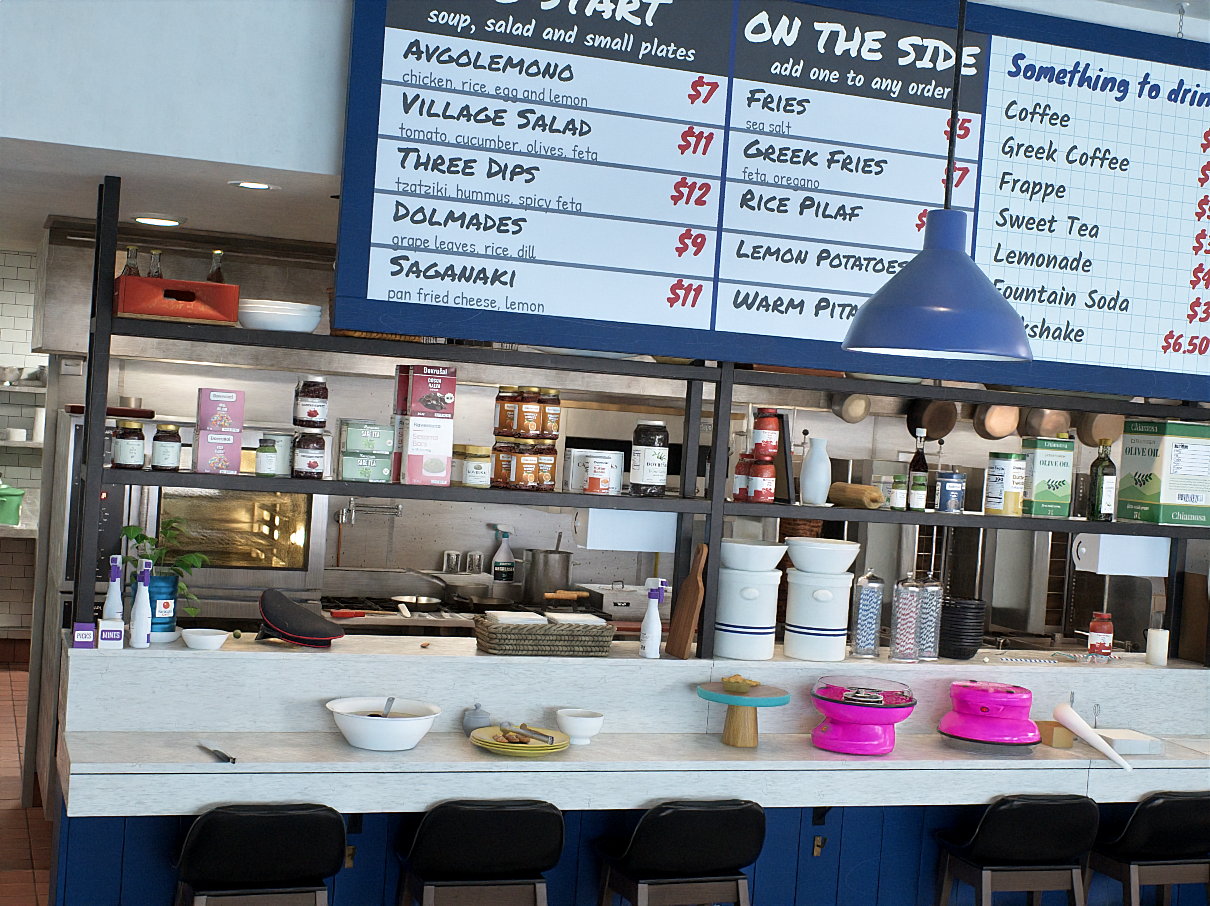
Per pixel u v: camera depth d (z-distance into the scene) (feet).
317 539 21.775
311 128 13.490
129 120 13.019
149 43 13.041
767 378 16.899
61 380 23.967
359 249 13.238
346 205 13.187
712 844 15.111
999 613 28.110
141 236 20.159
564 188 13.819
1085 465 29.835
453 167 13.498
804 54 14.485
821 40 14.533
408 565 25.798
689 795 15.408
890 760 16.090
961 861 16.862
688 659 16.694
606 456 16.920
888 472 26.971
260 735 15.169
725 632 16.989
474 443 26.054
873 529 27.312
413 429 15.797
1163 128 15.759
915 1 14.778
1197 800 17.008
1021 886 16.617
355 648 15.855
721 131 14.261
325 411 15.537
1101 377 15.619
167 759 13.936
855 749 16.197
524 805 14.585
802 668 17.080
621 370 16.371
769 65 14.380
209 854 13.696
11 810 23.880
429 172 13.434
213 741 14.770
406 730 14.782
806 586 17.226
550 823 14.705
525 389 16.175
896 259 14.882
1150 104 15.697
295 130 13.449
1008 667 17.900
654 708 16.607
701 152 14.209
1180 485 18.700
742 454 17.439
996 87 15.136
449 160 13.484
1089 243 15.547
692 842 15.041
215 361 20.609
